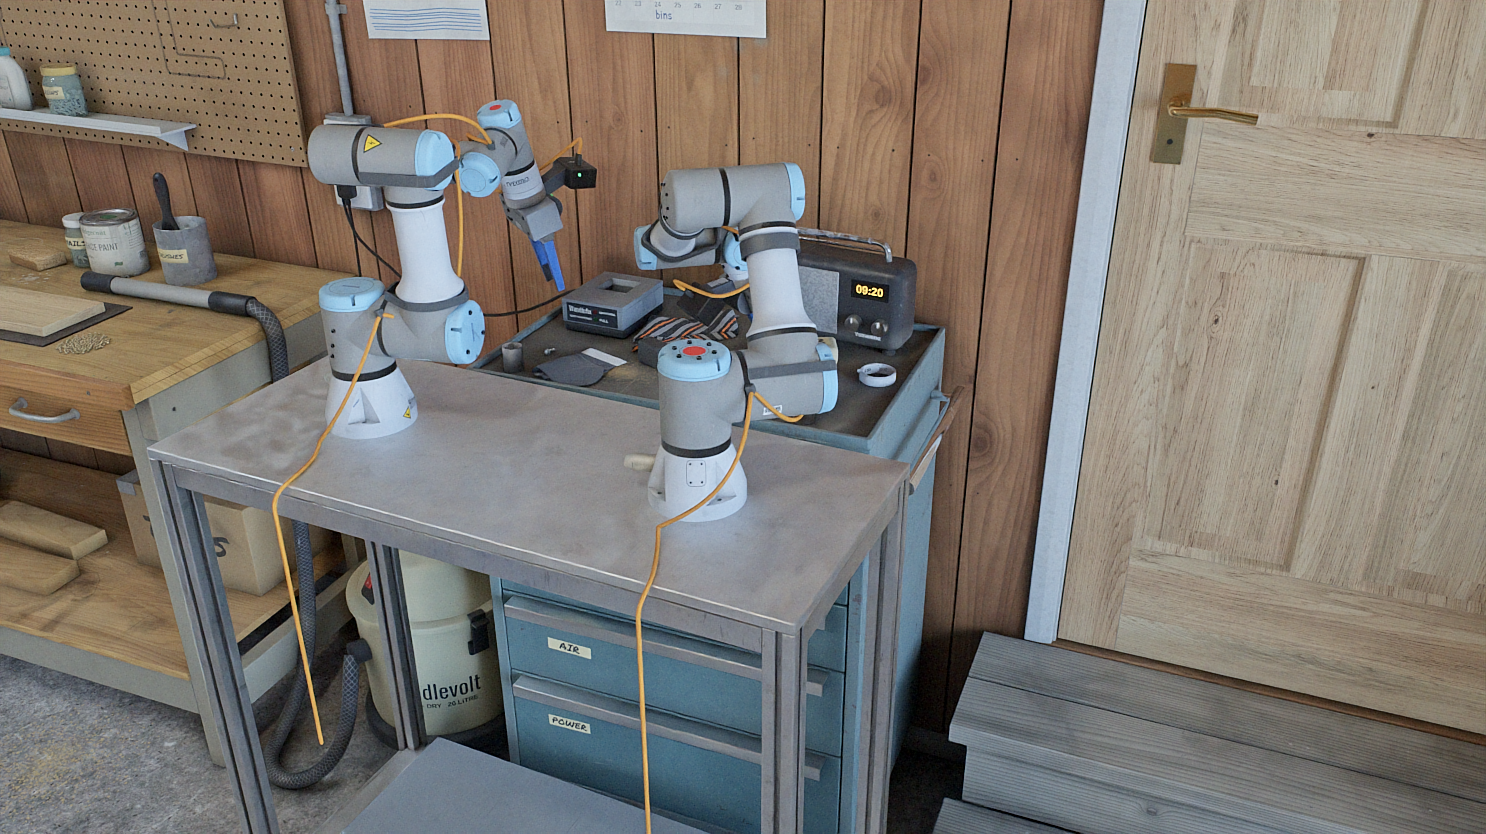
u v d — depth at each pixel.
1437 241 1.767
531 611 2.058
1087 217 1.924
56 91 2.522
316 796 2.431
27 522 2.856
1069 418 2.079
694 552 1.436
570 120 2.220
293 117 2.423
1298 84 1.752
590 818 2.037
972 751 2.114
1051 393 2.087
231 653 1.846
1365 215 1.788
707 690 2.025
